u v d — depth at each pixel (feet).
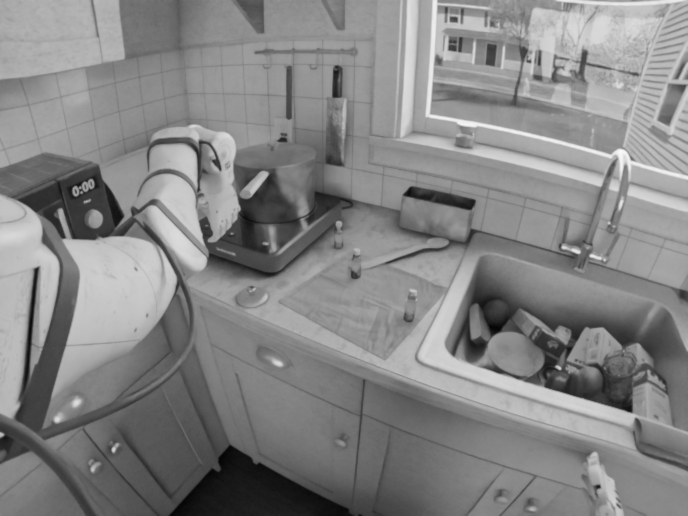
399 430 2.449
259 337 2.710
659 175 2.713
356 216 3.776
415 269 2.990
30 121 2.883
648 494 1.662
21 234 0.378
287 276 2.892
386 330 2.394
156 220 1.076
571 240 3.125
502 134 3.368
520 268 3.124
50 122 3.074
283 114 4.021
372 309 2.570
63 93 3.097
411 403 2.249
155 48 3.931
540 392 1.909
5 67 1.944
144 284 0.840
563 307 3.048
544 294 3.098
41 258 0.436
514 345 2.935
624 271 2.953
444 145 3.365
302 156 3.069
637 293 2.661
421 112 3.659
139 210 1.130
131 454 2.783
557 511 2.140
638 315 2.687
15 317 0.393
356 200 4.102
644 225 2.658
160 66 4.092
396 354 2.219
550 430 1.695
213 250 3.040
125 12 3.373
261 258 2.805
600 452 1.587
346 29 3.235
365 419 2.571
